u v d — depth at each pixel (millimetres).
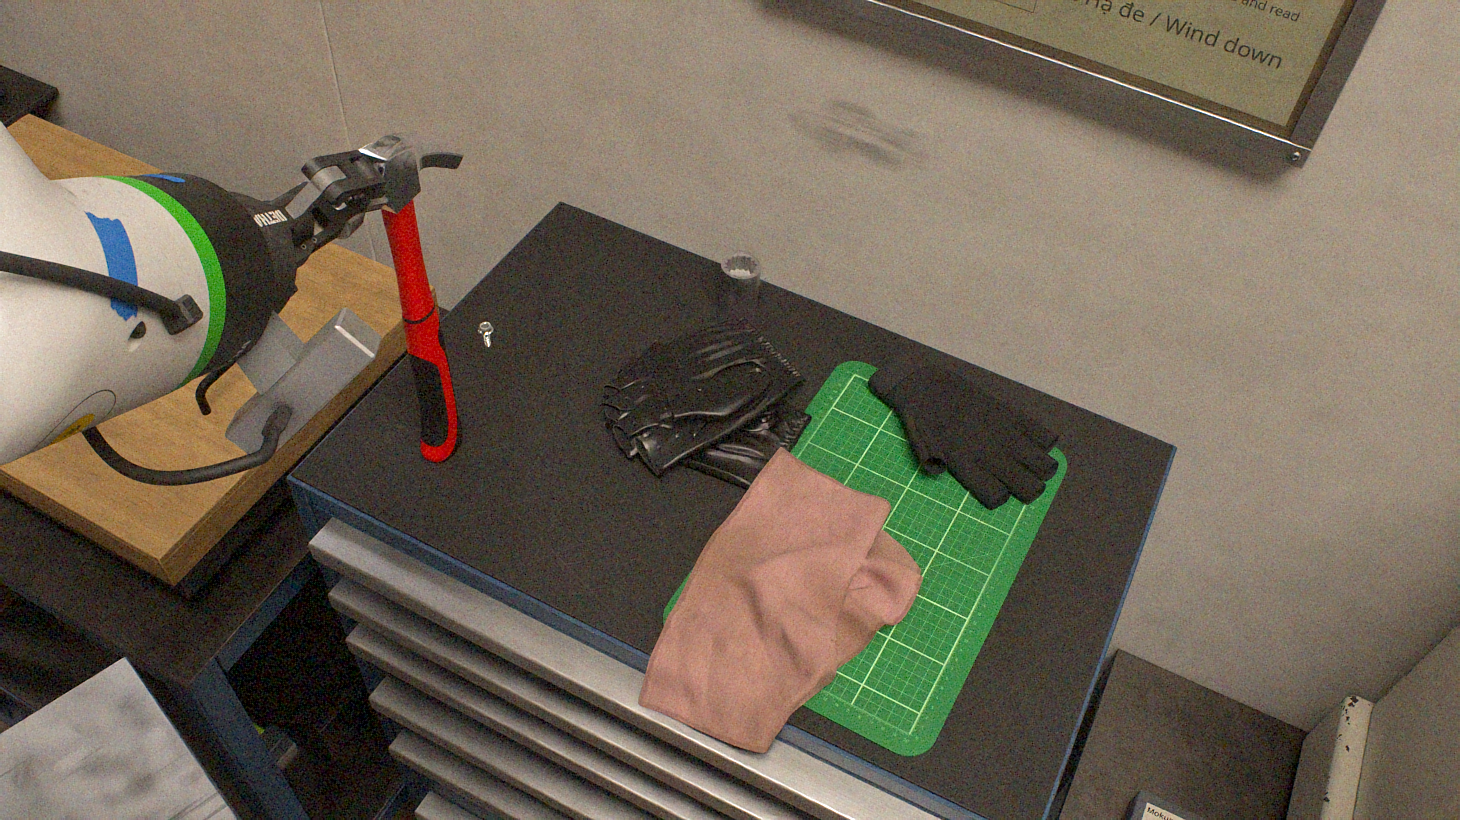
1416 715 1063
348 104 1341
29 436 415
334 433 1054
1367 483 1045
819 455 1073
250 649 1808
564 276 1205
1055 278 1054
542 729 1095
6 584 1196
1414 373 946
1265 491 1109
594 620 951
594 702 956
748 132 1102
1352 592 1144
